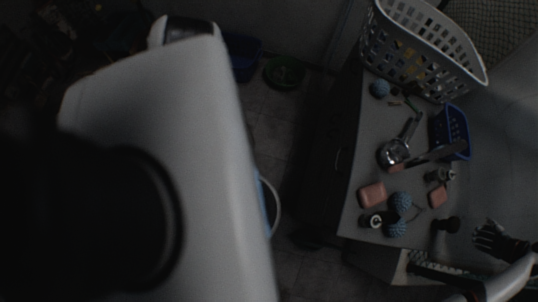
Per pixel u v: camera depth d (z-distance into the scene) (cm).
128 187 7.0
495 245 21.7
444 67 42.5
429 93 63.9
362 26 65.1
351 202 52.8
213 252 9.3
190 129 11.1
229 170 10.5
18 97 152.7
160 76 12.3
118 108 11.6
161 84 12.1
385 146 52.7
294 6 116.4
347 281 126.5
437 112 61.9
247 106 165.0
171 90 11.9
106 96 12.0
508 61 27.7
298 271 130.0
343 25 109.4
